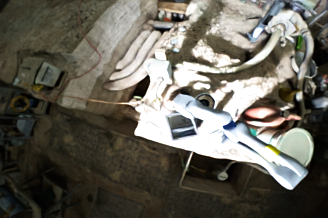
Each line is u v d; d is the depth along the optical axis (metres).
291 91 0.541
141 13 1.238
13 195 0.751
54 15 0.954
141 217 1.358
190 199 1.360
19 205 0.653
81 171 1.583
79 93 0.992
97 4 0.863
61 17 0.935
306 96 0.577
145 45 1.279
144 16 1.293
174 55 0.708
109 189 1.492
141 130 0.747
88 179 1.549
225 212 1.260
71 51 0.769
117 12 0.973
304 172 0.190
